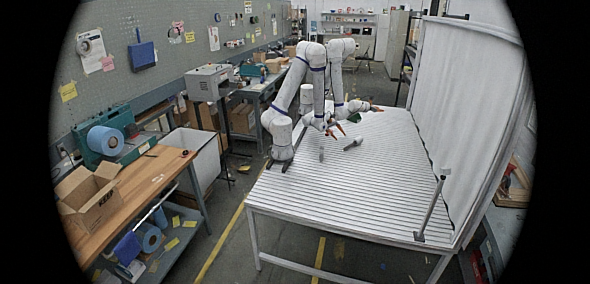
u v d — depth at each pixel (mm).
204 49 2699
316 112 1829
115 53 1594
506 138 747
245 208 2325
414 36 5037
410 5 6073
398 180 1536
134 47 1687
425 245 1099
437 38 1818
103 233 1002
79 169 1134
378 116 2456
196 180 1760
